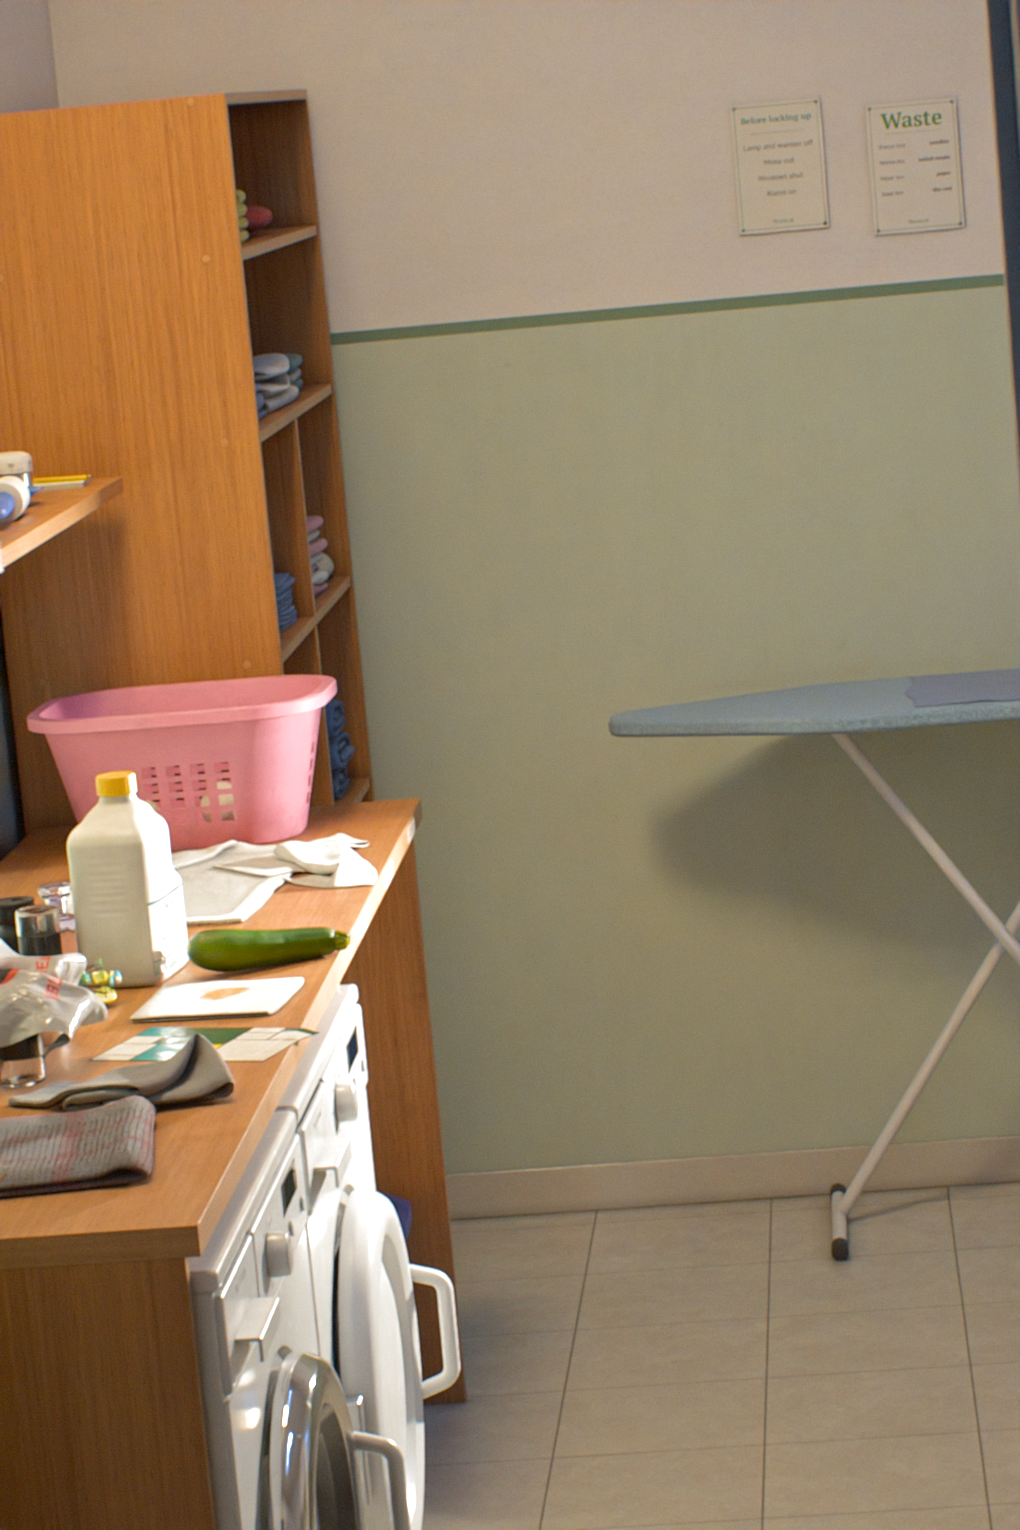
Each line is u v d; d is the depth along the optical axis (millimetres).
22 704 6003
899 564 6861
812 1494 5577
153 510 5939
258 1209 4097
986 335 6785
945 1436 5760
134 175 5859
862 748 6918
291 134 6790
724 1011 7014
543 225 6814
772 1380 6077
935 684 6726
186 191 5857
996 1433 5752
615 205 6799
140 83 6828
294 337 6847
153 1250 3783
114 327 5898
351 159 6821
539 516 6896
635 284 6818
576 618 6920
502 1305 6580
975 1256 6605
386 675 6963
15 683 5999
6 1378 3815
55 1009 4359
